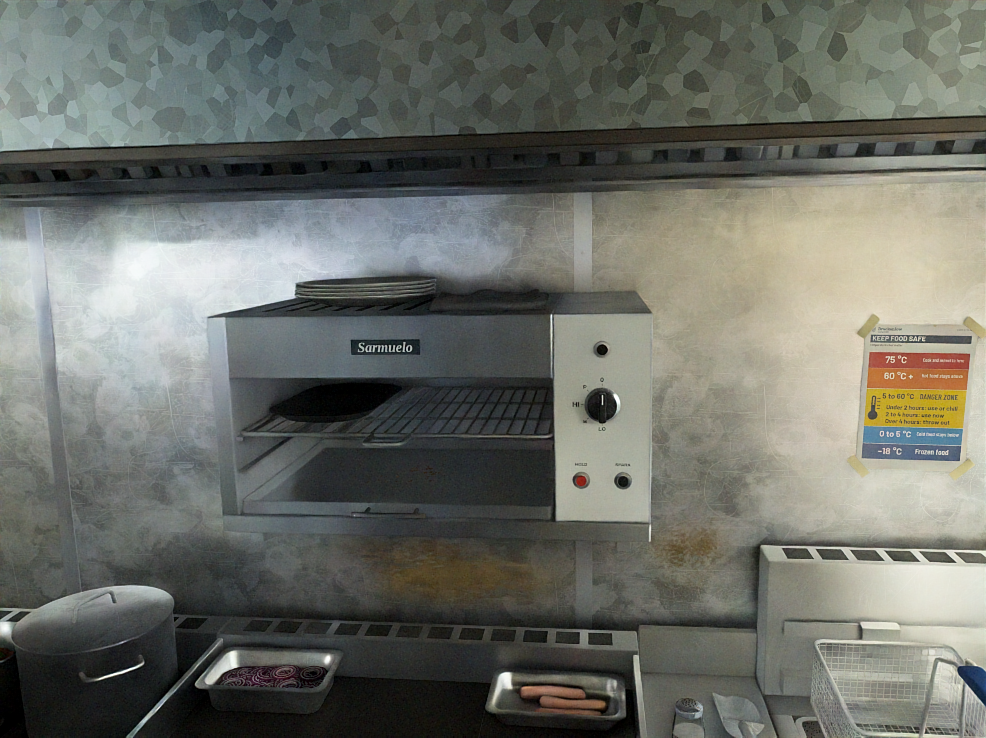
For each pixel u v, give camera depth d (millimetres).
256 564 1852
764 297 1623
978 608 1550
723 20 629
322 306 1439
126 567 1895
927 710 1263
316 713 1599
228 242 1735
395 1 656
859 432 1642
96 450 1854
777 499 1686
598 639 1694
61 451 1860
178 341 1786
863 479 1659
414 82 664
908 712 1562
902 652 1581
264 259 1731
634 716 1567
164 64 686
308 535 1825
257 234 1724
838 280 1601
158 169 1448
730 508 1701
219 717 1592
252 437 1392
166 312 1778
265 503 1334
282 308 1414
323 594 1844
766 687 1626
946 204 1556
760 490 1687
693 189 1606
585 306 1330
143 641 1526
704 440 1684
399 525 1308
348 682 1708
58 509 1885
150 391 1814
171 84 688
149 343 1795
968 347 1590
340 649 1725
